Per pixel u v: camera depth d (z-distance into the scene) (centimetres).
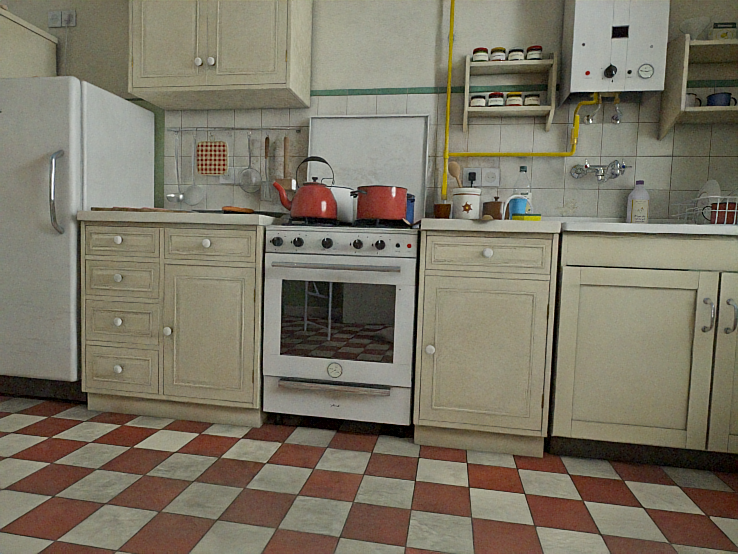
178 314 189.6
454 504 137.6
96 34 255.1
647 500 143.5
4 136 198.9
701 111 188.6
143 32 217.1
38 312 200.7
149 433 180.6
